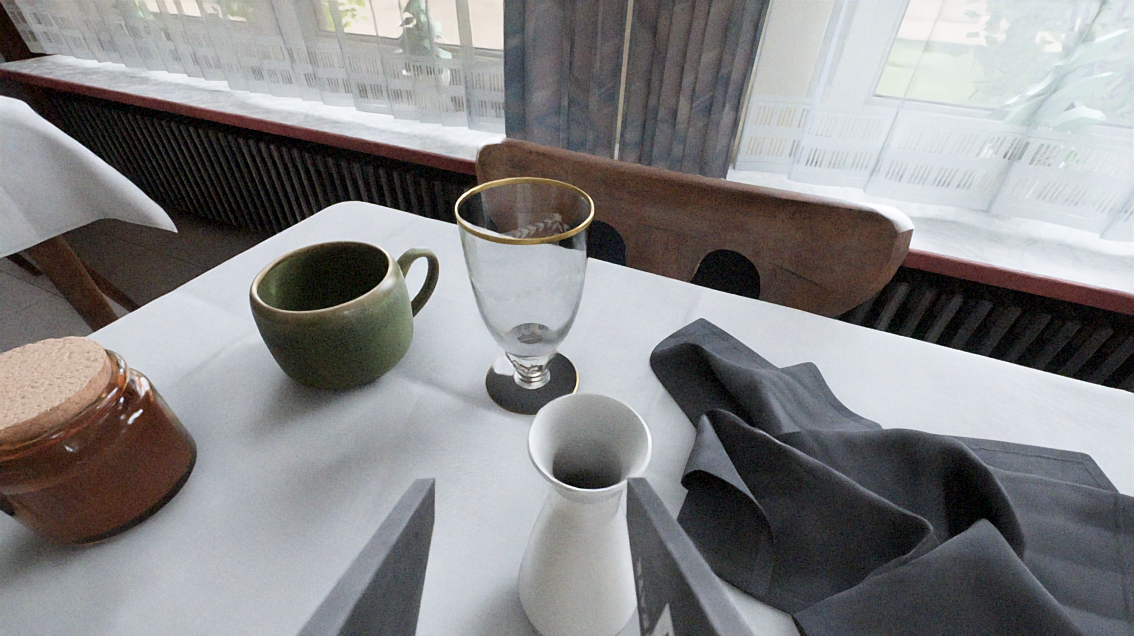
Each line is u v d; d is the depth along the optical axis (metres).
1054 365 0.928
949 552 0.235
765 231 0.508
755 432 0.284
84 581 0.244
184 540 0.261
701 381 0.360
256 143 1.458
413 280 0.456
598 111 0.969
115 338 0.386
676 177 0.541
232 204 1.680
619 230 0.586
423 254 0.373
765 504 0.271
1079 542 0.264
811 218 0.472
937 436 0.278
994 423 0.336
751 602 0.243
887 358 0.386
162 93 1.462
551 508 0.181
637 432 0.168
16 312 1.581
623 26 0.878
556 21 0.922
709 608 0.062
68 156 0.934
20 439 0.217
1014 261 0.799
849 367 0.377
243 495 0.283
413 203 1.323
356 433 0.319
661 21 0.847
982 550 0.237
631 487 0.109
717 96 0.881
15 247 0.905
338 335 0.308
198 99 1.419
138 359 0.368
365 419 0.328
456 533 0.268
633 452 0.167
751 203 0.507
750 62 0.834
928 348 0.396
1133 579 0.250
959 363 0.382
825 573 0.246
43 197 0.927
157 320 0.404
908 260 0.827
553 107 1.022
